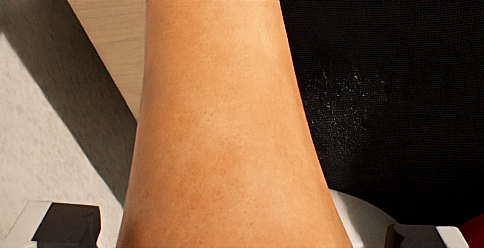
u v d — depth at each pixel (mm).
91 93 444
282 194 126
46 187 396
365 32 271
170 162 129
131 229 131
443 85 284
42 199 392
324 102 308
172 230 123
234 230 121
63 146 413
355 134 319
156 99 137
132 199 136
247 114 130
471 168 320
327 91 302
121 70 326
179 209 124
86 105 438
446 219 354
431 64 276
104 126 458
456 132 303
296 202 127
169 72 136
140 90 334
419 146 316
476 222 337
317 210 130
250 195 123
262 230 121
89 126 440
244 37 135
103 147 456
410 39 269
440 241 127
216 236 120
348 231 341
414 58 276
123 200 479
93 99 446
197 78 132
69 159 418
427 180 332
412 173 330
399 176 332
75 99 426
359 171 333
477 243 332
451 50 268
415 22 262
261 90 133
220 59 133
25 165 378
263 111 131
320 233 127
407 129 309
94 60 448
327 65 290
